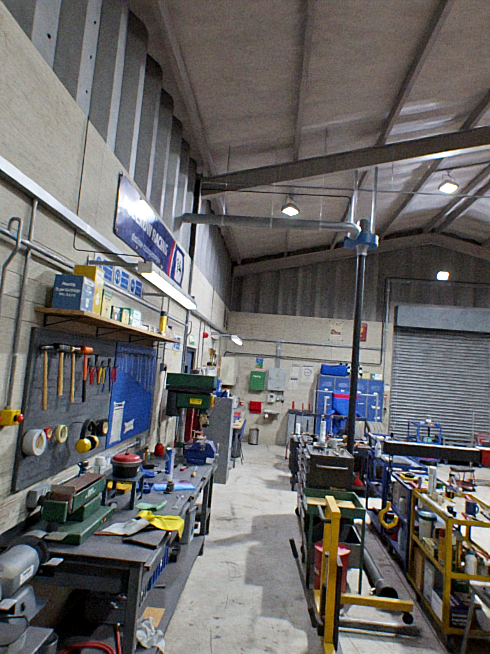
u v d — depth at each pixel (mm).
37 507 2378
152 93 3980
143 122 3900
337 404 8705
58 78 2447
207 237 7278
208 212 7278
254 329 11102
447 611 2997
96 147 2769
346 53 4336
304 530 4229
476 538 5276
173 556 3605
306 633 3071
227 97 4732
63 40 2468
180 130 4977
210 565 3994
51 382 2375
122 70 3398
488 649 3057
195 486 3285
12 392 2022
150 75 3958
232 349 11087
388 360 10831
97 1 2894
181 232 5400
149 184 4005
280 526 5141
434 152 5928
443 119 5869
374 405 10313
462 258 11078
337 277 11137
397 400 10804
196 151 5735
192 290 6173
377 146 5920
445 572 3024
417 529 3933
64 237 2450
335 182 7455
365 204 8684
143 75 3630
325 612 2768
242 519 5274
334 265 11200
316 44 4125
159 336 3600
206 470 3812
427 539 3536
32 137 2075
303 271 11211
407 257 11143
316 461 4364
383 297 11105
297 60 4333
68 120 2397
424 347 10890
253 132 5441
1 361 1965
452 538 3128
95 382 2966
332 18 3868
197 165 6064
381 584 3592
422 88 5143
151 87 3970
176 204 5287
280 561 4197
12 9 1996
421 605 3585
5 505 2081
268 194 7508
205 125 5169
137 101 3536
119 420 3496
